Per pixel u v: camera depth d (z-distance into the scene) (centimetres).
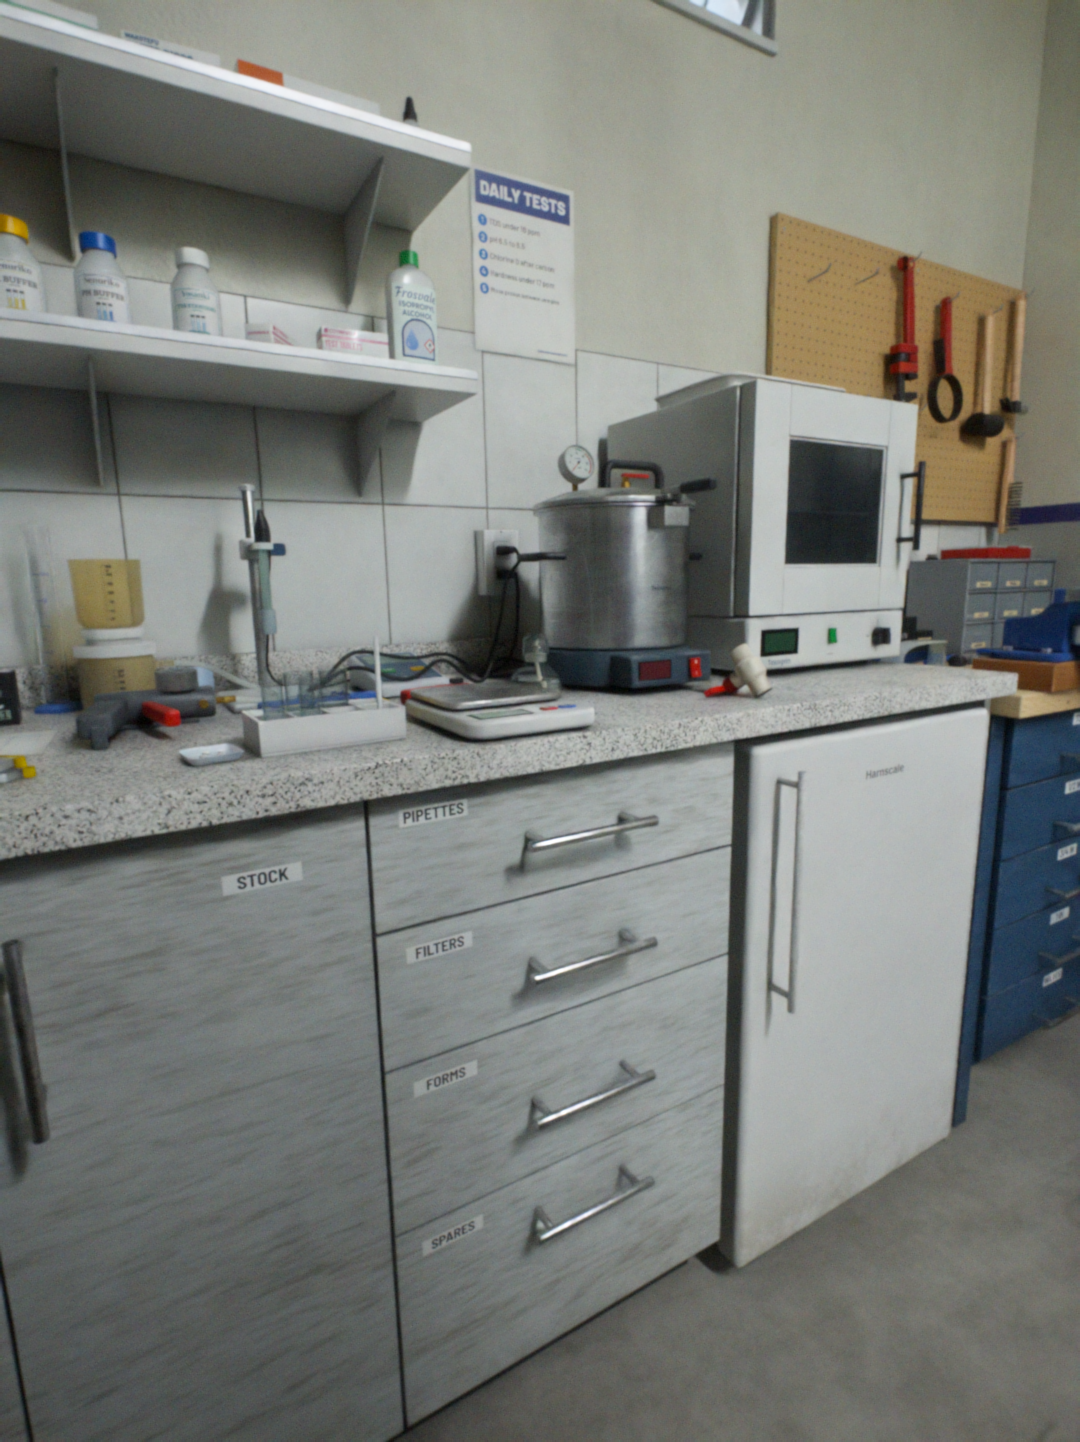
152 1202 68.1
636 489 107.8
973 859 127.9
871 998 118.7
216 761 70.3
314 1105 74.7
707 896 98.3
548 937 86.2
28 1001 57.2
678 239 150.9
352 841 72.5
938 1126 135.4
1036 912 146.8
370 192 107.2
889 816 113.9
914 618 180.4
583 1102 87.3
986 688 119.5
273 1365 76.7
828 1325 108.0
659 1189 102.1
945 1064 133.4
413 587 133.8
